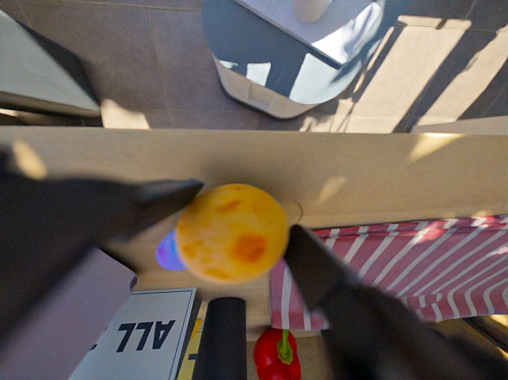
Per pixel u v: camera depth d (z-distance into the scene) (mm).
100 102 605
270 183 93
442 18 533
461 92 667
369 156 87
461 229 121
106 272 108
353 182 97
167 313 138
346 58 350
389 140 83
